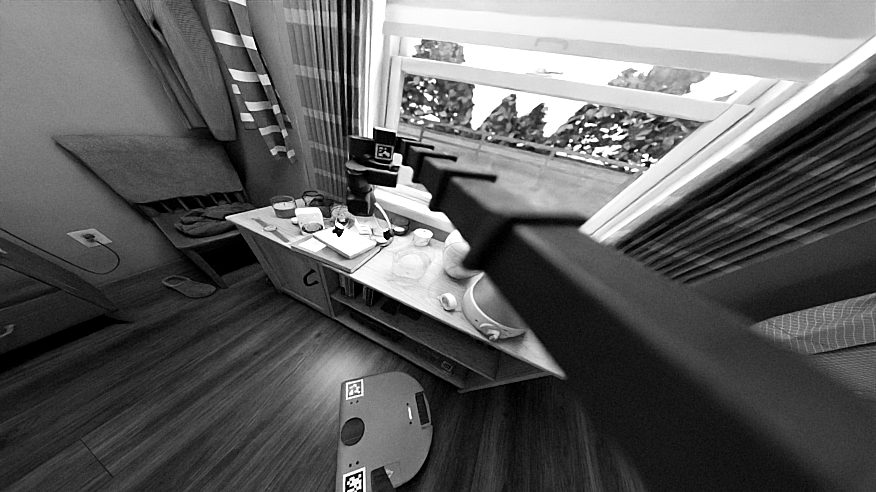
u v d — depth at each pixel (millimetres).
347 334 1035
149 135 847
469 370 924
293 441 687
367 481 560
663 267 485
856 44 288
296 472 633
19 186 707
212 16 530
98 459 587
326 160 719
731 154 328
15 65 603
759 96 386
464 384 872
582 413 925
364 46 516
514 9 398
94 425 638
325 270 691
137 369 770
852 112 248
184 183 977
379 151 335
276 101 714
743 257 404
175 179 950
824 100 288
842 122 280
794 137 312
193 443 644
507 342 492
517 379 572
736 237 391
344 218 787
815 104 290
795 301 485
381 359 963
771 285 485
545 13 385
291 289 1030
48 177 742
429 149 295
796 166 310
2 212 708
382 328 883
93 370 745
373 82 585
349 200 373
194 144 937
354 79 536
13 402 647
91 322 872
